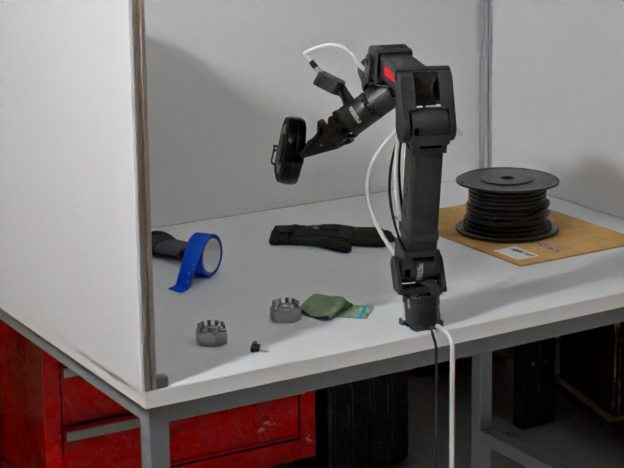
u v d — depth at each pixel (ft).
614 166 11.663
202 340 9.246
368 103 10.072
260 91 11.866
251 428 13.114
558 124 12.130
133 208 8.424
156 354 9.136
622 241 11.061
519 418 14.848
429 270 9.462
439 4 12.491
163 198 11.617
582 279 10.315
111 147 8.571
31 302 9.730
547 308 9.793
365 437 13.850
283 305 9.596
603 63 11.654
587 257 10.763
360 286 10.261
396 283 9.465
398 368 9.376
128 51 8.288
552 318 9.818
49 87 9.173
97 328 8.961
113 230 8.655
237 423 13.048
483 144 12.798
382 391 13.887
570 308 9.874
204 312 9.822
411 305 9.437
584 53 11.813
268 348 9.206
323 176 12.216
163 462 8.736
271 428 13.200
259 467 13.184
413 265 9.444
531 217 11.099
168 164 11.598
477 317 9.655
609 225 11.482
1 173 9.920
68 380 12.323
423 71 9.222
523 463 12.634
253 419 13.111
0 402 13.118
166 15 11.432
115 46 8.408
